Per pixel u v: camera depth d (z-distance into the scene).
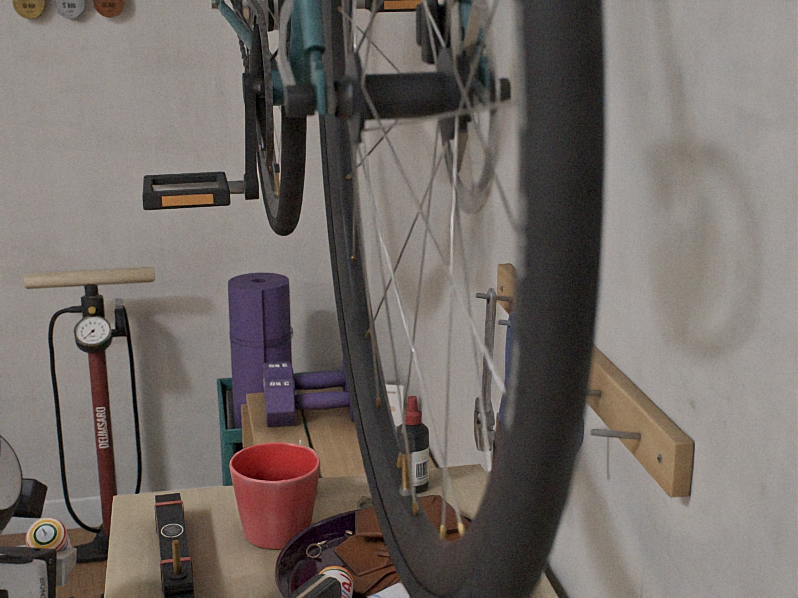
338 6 1.020
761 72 0.813
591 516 1.219
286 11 0.768
